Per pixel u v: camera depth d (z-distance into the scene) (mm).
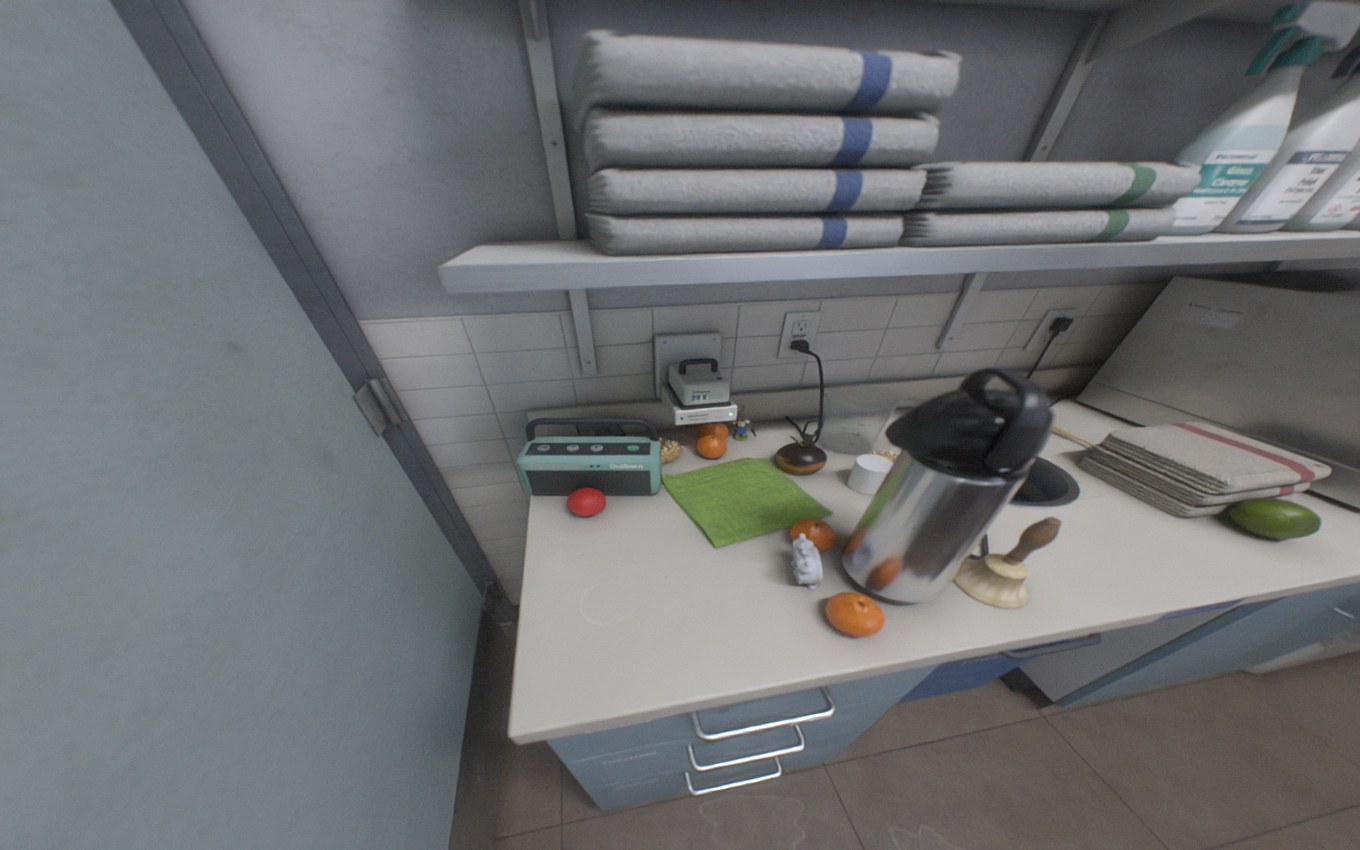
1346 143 542
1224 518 650
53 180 313
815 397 929
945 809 939
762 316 794
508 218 618
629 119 364
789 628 491
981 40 574
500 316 707
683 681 438
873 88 373
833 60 356
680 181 393
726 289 750
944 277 810
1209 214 574
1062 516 658
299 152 530
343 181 556
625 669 450
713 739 475
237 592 400
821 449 760
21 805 237
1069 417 952
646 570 570
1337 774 989
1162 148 717
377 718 577
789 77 355
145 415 346
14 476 261
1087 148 695
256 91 488
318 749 462
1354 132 535
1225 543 604
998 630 486
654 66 333
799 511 668
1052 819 923
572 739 500
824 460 746
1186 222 579
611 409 854
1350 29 467
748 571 566
